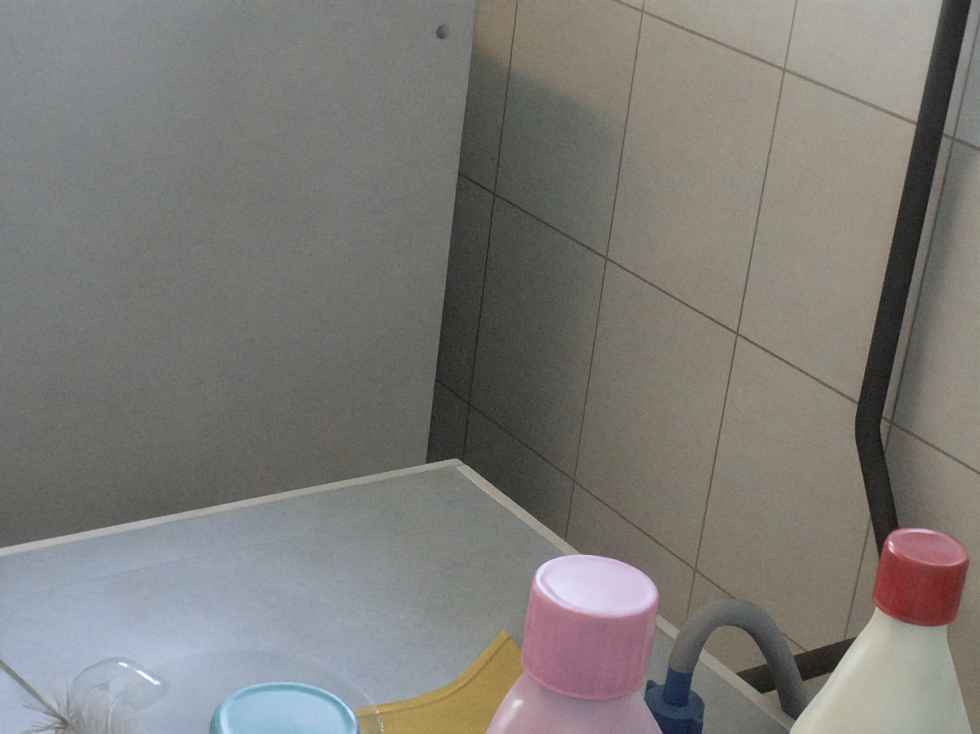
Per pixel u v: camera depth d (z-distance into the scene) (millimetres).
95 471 1668
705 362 1807
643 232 1856
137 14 1519
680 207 1805
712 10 1729
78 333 1604
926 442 1587
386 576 1247
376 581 1240
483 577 1260
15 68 1479
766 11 1672
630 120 1848
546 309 2008
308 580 1232
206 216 1629
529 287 2028
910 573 778
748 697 1164
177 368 1674
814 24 1626
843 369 1656
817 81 1633
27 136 1507
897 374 1604
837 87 1614
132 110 1550
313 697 639
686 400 1838
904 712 791
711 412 1810
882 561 792
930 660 793
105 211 1573
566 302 1977
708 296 1790
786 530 1746
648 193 1841
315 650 1157
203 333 1674
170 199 1603
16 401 1596
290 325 1724
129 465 1686
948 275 1542
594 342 1947
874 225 1601
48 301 1576
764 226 1713
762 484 1764
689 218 1797
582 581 731
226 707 628
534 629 724
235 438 1739
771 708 1155
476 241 2099
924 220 1554
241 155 1625
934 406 1574
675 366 1845
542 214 1990
